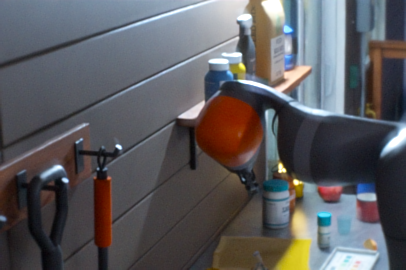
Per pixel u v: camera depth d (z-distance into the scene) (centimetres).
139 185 230.7
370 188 321.5
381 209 146.0
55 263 168.6
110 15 207.0
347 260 274.1
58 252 168.8
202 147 169.2
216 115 166.5
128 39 218.0
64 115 188.1
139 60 225.5
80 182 197.7
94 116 202.3
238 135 165.2
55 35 181.9
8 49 164.5
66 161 186.3
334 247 286.4
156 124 239.5
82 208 199.2
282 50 303.3
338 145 154.7
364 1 548.0
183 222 265.5
